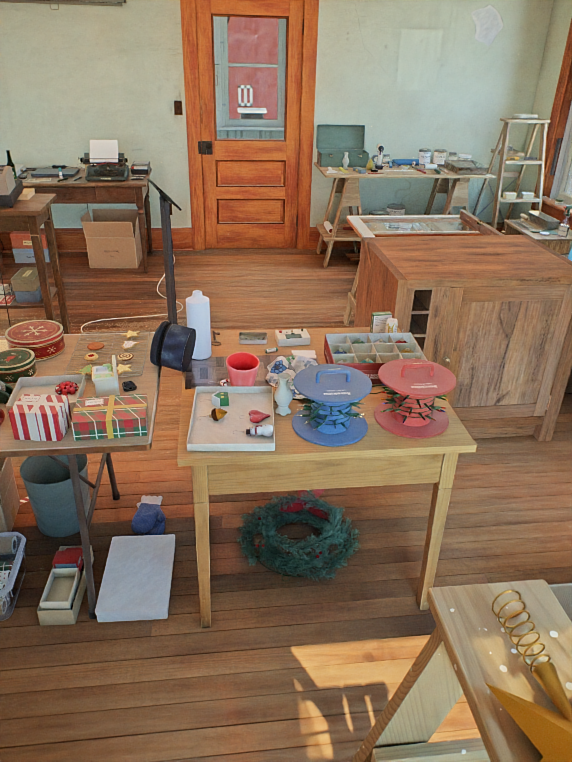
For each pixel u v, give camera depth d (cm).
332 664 196.6
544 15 518.1
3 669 191.9
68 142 522.0
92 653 197.7
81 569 225.4
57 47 488.0
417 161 542.8
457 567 234.5
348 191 510.1
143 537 236.4
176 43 496.3
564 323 279.6
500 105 549.0
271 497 267.7
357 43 511.7
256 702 184.6
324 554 230.6
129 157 533.4
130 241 516.4
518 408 299.4
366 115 539.7
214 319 436.1
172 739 174.2
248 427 183.9
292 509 255.0
